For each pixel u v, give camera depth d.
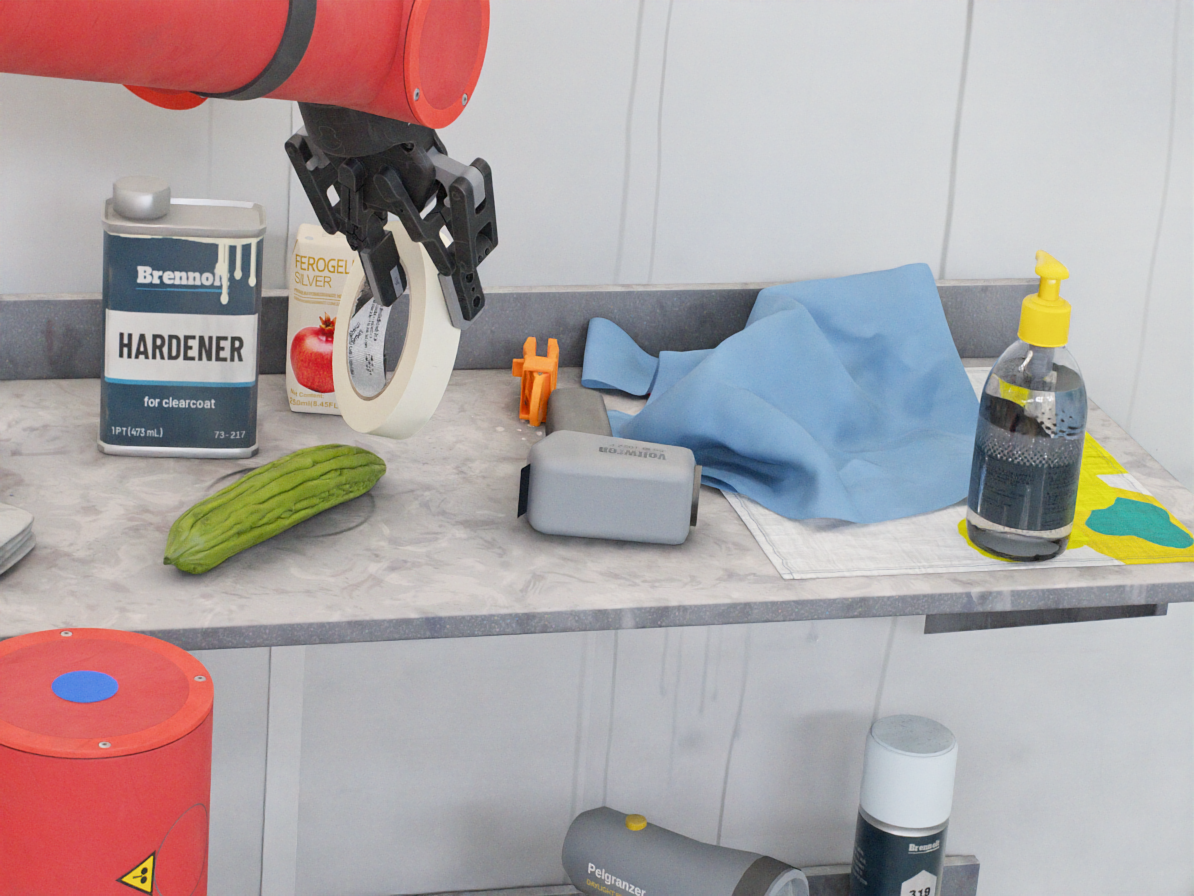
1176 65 2.066
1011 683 2.207
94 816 1.295
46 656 1.360
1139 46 2.053
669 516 1.725
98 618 1.594
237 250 1.758
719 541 1.753
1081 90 2.053
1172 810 2.287
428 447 1.845
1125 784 2.267
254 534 1.668
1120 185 2.087
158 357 1.774
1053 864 2.274
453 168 1.619
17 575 1.633
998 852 2.256
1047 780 2.246
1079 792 2.257
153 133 1.885
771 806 2.186
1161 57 2.061
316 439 1.841
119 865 1.308
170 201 1.794
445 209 1.656
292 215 1.925
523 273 1.987
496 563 1.699
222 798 2.061
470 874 2.137
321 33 1.328
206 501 1.657
